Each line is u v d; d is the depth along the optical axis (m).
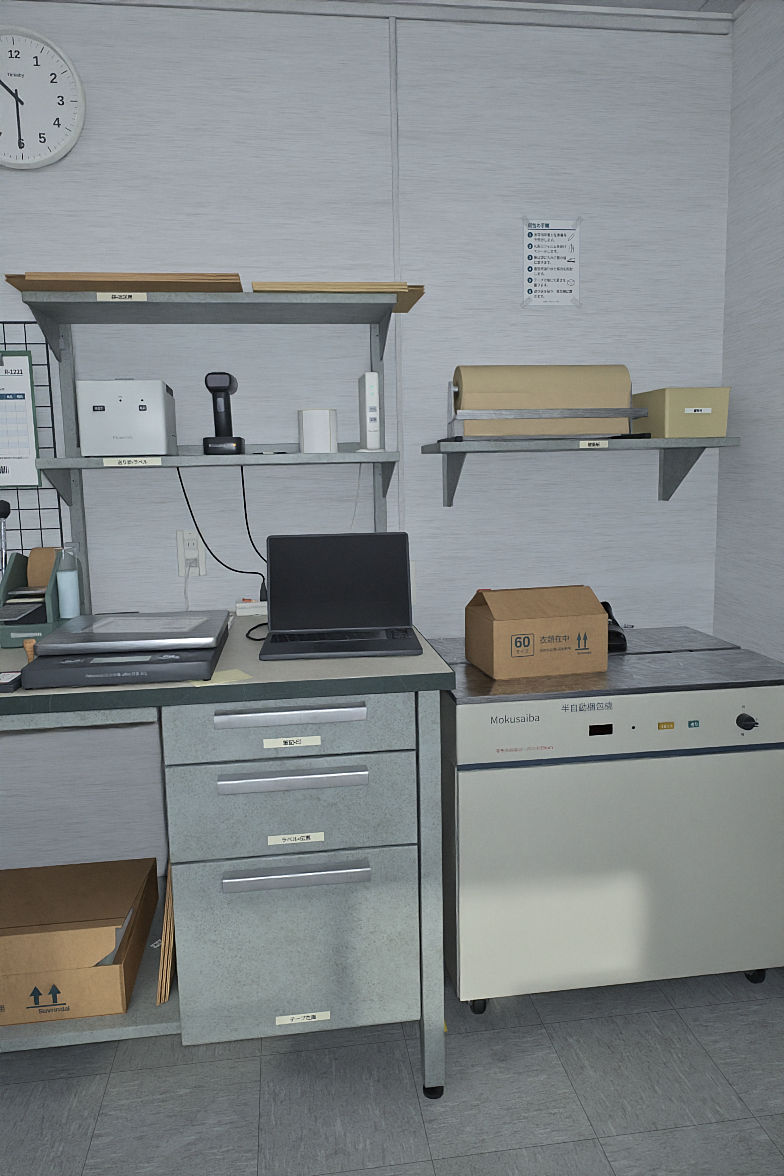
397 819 1.505
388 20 2.004
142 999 1.655
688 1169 1.417
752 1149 1.455
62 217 1.967
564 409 1.953
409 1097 1.593
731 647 2.029
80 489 2.010
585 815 1.707
